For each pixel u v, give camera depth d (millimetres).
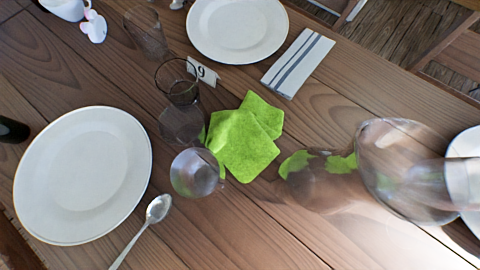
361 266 323
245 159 380
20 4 544
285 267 324
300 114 417
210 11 505
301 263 326
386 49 1394
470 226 320
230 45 469
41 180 365
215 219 351
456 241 333
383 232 340
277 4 499
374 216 348
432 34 1433
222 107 426
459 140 372
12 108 433
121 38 496
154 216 349
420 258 326
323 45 462
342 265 324
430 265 322
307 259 328
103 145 390
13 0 548
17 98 442
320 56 452
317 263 326
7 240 433
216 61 467
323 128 406
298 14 514
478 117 409
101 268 328
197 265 327
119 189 359
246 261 328
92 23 456
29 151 378
